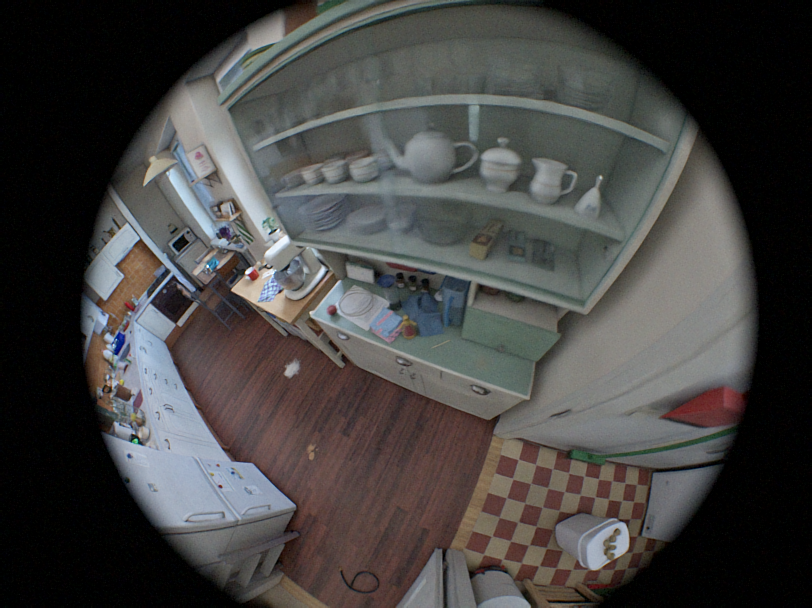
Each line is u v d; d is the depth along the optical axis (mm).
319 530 1019
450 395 1210
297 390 1719
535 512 1004
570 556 730
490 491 1150
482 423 1450
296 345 2019
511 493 1119
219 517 521
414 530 1033
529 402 923
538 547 839
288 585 683
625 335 372
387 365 1245
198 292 2708
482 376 812
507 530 963
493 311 713
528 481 1148
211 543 406
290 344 2032
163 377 1326
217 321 2382
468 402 1181
